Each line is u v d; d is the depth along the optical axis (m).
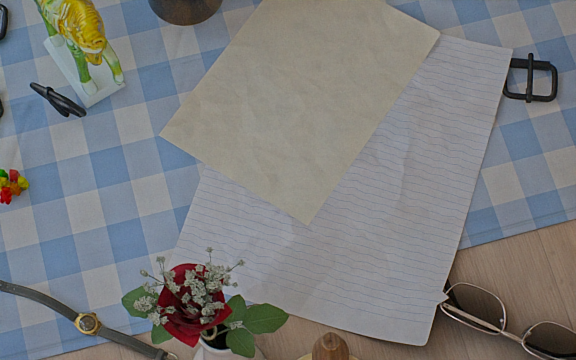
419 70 1.171
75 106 1.120
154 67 1.174
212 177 1.132
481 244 1.110
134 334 1.079
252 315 0.935
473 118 1.152
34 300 1.082
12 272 1.100
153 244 1.109
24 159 1.140
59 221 1.117
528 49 1.180
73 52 1.091
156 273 1.099
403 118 1.153
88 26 1.021
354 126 1.150
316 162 1.137
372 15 1.192
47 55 1.180
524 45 1.182
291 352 1.074
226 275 0.858
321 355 0.920
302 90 1.163
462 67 1.171
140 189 1.129
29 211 1.121
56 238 1.112
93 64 1.057
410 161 1.137
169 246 1.108
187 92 1.164
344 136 1.146
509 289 1.094
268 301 1.089
